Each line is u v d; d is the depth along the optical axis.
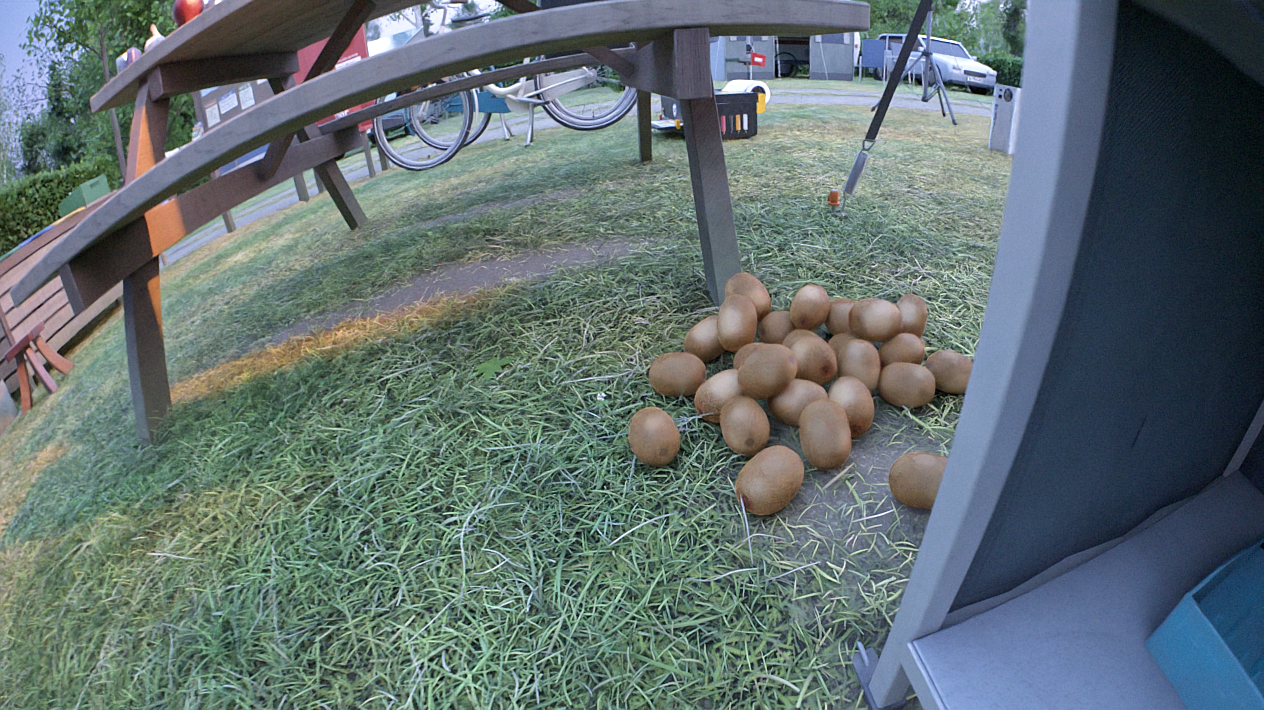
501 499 0.480
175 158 0.333
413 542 0.425
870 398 0.527
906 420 0.560
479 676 0.330
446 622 0.368
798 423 0.539
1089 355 0.173
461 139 2.599
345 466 0.504
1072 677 0.215
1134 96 0.111
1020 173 0.123
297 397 0.650
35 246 0.860
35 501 0.370
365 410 0.599
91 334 1.516
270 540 0.398
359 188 2.621
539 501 0.471
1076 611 0.245
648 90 0.829
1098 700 0.201
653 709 0.319
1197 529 0.276
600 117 3.437
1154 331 0.178
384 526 0.447
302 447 0.532
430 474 0.483
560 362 0.679
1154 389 0.212
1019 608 0.252
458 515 0.462
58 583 0.269
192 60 0.500
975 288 0.849
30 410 0.771
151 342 0.542
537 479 0.498
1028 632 0.239
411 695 0.301
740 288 0.631
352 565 0.402
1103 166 0.124
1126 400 0.203
